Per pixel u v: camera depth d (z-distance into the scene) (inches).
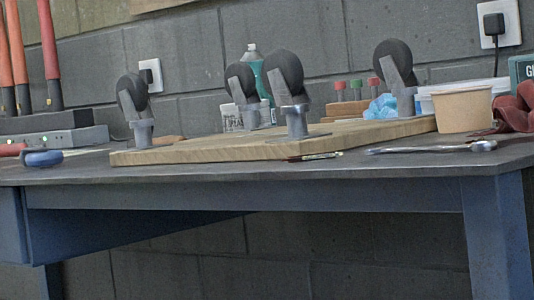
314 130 63.66
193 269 104.13
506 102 56.70
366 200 48.61
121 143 102.78
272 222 94.52
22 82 114.46
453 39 77.07
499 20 72.43
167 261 107.19
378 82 78.00
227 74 75.00
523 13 72.44
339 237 88.54
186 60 100.37
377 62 64.47
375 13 82.24
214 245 101.08
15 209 72.13
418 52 79.62
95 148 98.98
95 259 117.22
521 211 43.79
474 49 75.82
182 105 101.76
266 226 95.20
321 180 50.60
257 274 97.03
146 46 104.76
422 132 62.05
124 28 107.27
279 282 94.91
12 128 115.71
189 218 82.28
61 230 74.11
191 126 101.17
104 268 116.11
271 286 95.80
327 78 87.21
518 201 43.66
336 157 53.21
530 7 71.97
